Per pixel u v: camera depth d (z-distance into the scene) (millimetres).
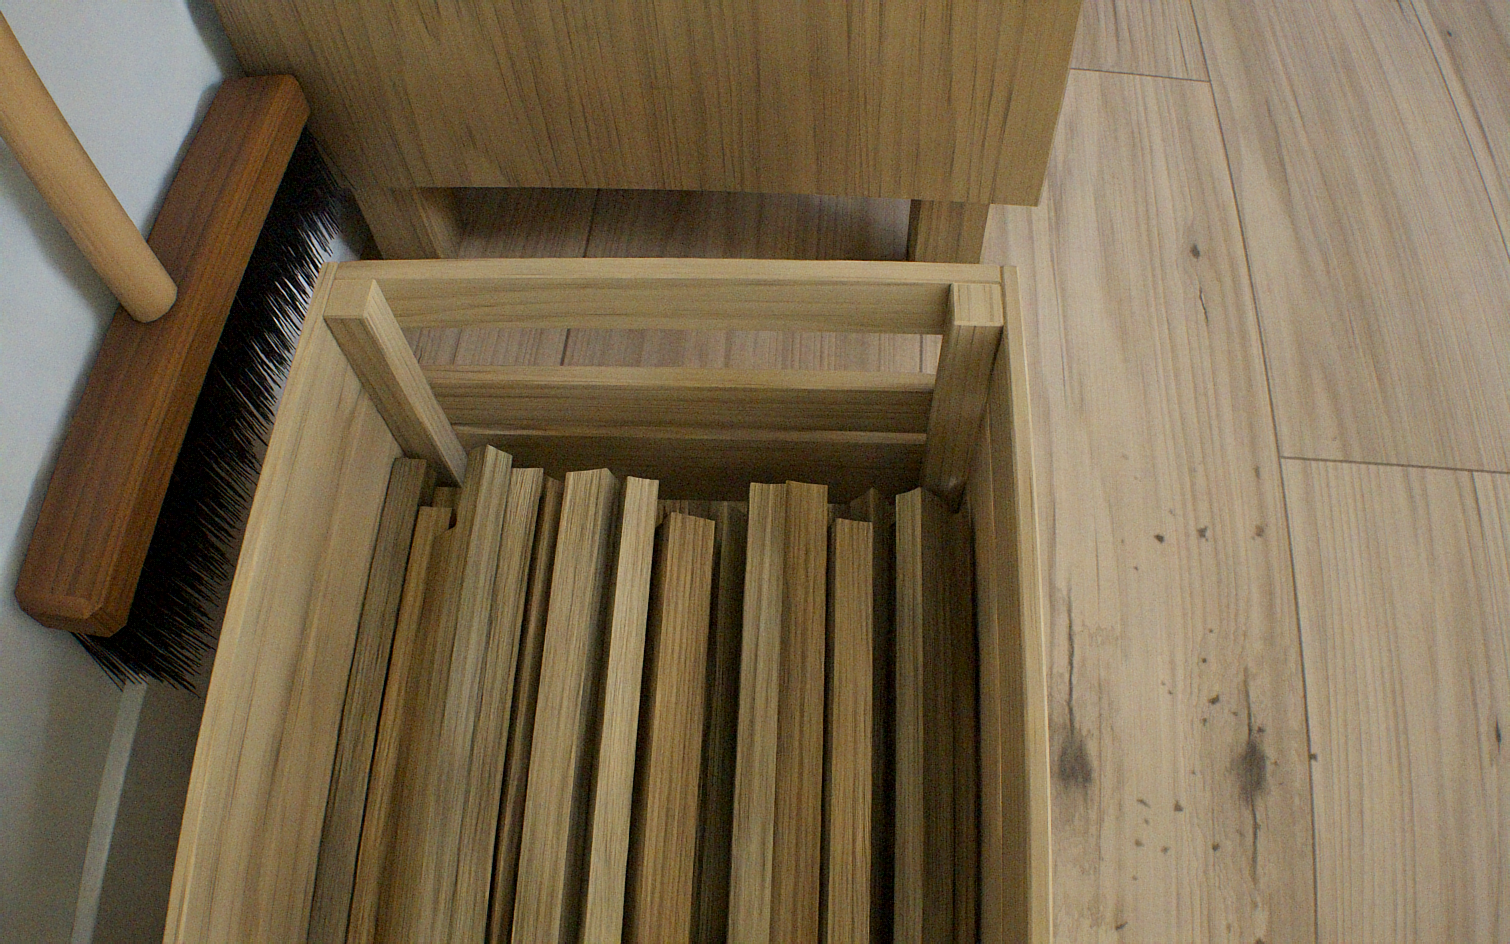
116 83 423
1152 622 537
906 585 444
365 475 460
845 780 400
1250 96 699
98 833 431
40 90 328
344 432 437
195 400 434
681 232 663
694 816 398
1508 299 616
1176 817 492
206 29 487
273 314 509
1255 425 584
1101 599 544
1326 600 536
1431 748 496
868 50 468
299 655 407
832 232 657
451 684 417
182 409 425
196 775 331
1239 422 586
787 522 448
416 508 478
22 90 318
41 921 391
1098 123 690
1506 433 573
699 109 508
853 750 405
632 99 506
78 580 374
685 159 538
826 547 446
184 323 427
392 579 462
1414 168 667
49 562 378
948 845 401
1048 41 452
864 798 398
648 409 492
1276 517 559
